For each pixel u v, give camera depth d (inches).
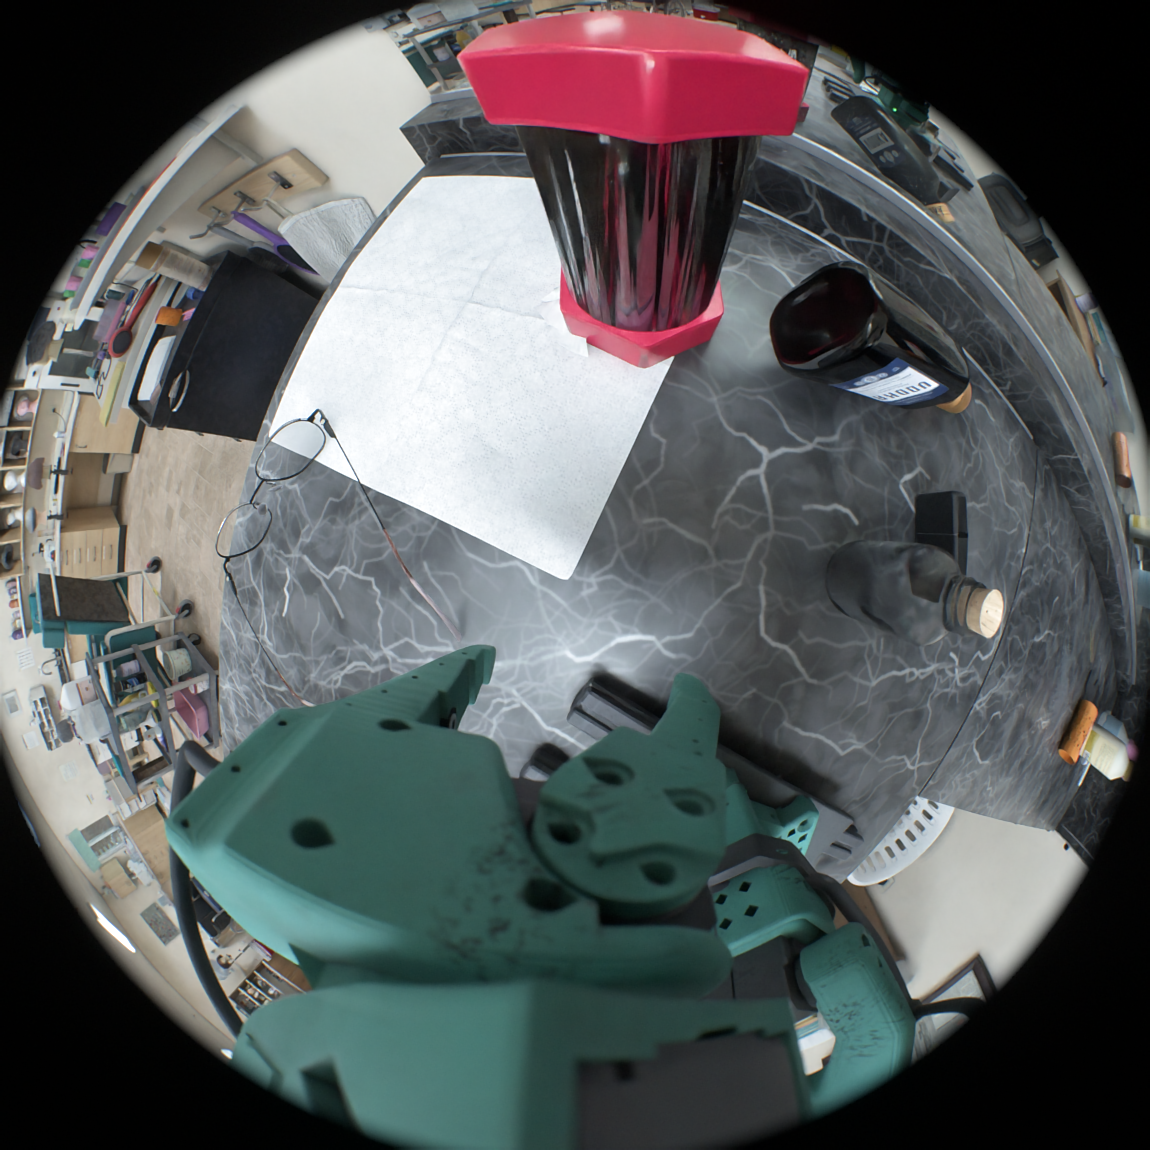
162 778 80.60
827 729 6.95
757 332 6.25
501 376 7.03
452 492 7.49
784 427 6.45
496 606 7.65
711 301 5.33
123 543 64.03
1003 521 5.51
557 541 7.31
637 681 7.43
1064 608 4.90
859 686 6.75
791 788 6.20
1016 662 5.70
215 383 19.60
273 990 61.36
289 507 8.21
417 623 7.96
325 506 8.02
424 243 6.87
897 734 6.67
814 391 6.23
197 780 70.10
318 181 8.24
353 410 7.62
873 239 4.34
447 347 7.02
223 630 9.22
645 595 7.22
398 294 7.14
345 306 7.32
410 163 8.33
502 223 6.55
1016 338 3.11
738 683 7.15
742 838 3.82
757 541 6.80
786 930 2.31
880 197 3.38
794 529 6.66
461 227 6.72
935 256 3.42
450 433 7.36
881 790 6.85
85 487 46.17
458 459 7.40
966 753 6.27
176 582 58.91
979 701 6.11
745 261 6.01
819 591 6.71
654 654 7.32
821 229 5.20
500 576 7.57
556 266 6.61
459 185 6.51
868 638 6.62
